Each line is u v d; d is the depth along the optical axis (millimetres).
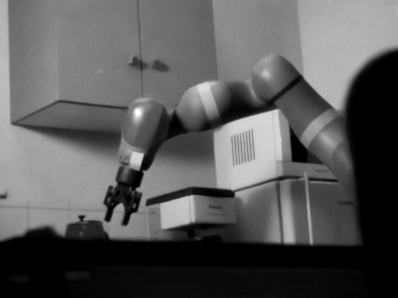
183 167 4146
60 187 3809
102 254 1102
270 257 1230
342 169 3055
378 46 4323
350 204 3762
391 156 779
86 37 3640
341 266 1290
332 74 4511
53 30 3592
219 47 4407
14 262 1046
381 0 4338
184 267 1184
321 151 3128
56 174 3813
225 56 4413
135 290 1395
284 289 1531
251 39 4521
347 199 3760
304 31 4677
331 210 3702
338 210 3721
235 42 4465
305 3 4692
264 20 4593
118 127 3915
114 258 1109
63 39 3584
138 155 3198
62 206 3788
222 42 4423
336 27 4524
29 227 3692
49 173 3797
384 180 780
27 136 3783
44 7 3652
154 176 4057
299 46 4676
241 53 4469
